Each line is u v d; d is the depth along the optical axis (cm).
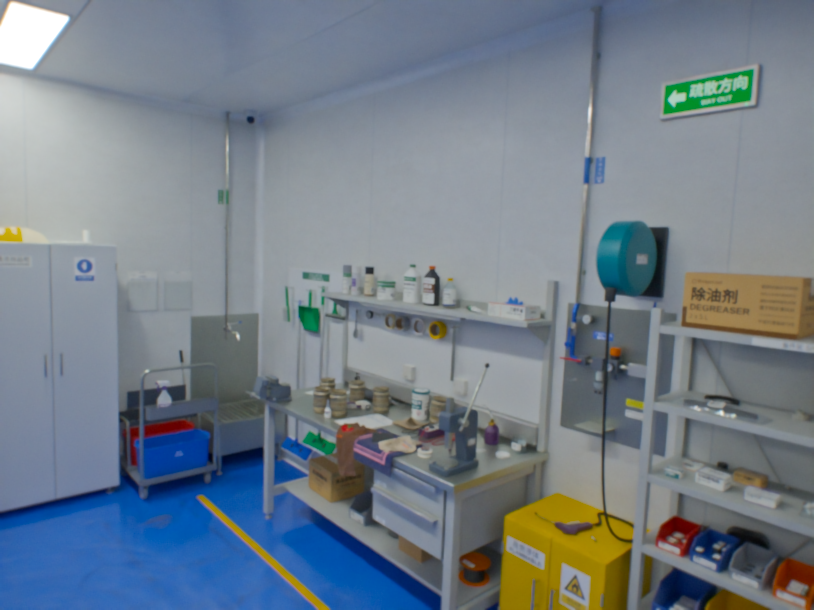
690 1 227.4
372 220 388.6
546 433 284.0
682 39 230.2
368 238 392.7
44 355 368.5
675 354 236.8
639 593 218.5
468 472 255.2
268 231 501.9
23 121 388.8
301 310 450.7
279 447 486.3
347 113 406.1
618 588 227.3
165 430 459.0
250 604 289.6
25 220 395.1
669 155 235.8
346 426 307.8
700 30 224.9
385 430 309.0
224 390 502.5
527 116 288.9
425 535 259.3
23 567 314.5
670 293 237.5
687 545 209.8
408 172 358.9
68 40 321.4
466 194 322.3
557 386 281.1
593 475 267.8
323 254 436.3
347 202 410.0
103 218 427.2
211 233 482.9
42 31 306.3
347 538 359.3
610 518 256.7
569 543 233.0
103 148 422.6
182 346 476.0
